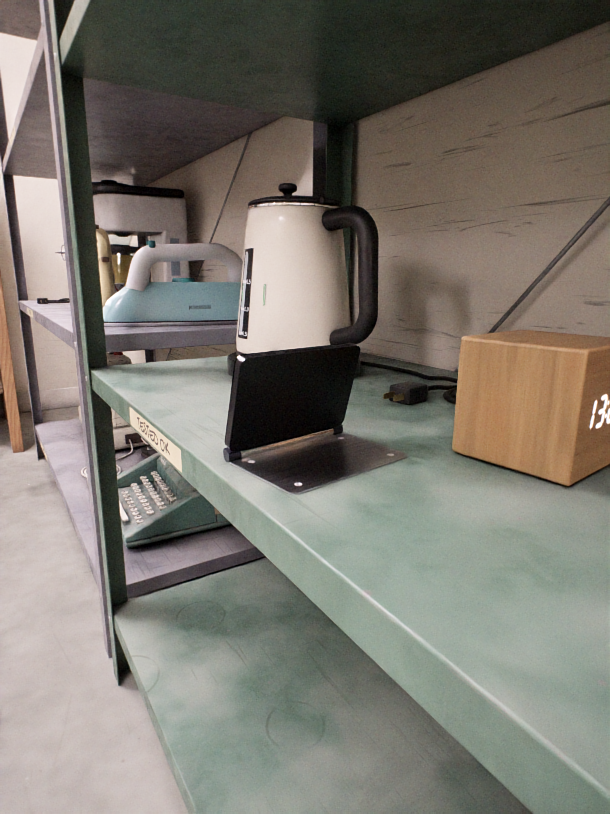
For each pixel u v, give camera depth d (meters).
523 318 0.641
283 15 0.496
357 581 0.225
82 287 0.711
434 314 0.766
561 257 0.573
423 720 0.621
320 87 0.686
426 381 0.652
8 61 2.169
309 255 0.610
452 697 0.178
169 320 0.912
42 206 2.344
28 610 1.023
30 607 1.032
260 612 0.817
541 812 0.152
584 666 0.177
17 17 1.459
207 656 0.722
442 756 0.574
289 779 0.547
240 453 0.369
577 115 0.556
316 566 0.247
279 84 0.676
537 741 0.150
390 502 0.304
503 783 0.163
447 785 0.542
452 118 0.695
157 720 0.619
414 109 0.750
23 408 2.467
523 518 0.285
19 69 2.195
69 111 0.660
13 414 1.884
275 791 0.534
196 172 1.460
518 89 0.610
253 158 1.172
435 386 0.576
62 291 2.460
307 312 0.619
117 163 1.456
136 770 0.695
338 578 0.231
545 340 0.346
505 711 0.159
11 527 1.356
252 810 0.515
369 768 0.560
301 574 0.261
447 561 0.241
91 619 0.998
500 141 0.638
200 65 0.616
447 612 0.205
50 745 0.731
